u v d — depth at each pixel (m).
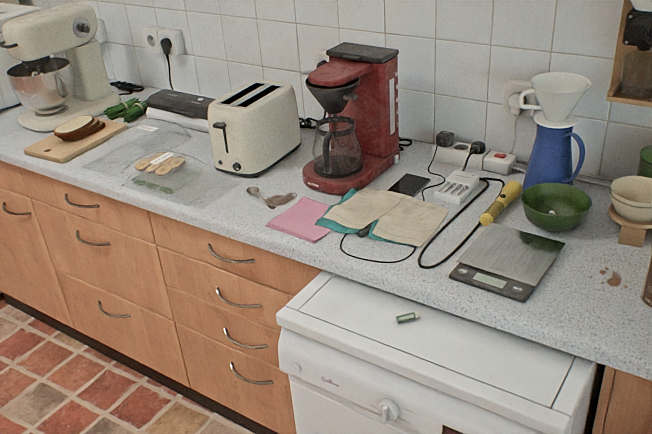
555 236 1.467
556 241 1.415
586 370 1.185
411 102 1.891
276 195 1.716
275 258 1.616
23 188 2.195
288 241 1.525
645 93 1.474
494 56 1.687
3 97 2.383
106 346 2.527
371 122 1.732
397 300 1.394
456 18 1.697
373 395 1.302
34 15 2.143
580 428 1.279
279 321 1.384
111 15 2.449
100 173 1.902
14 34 2.061
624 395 1.224
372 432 1.402
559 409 1.114
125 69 2.550
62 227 2.168
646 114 1.544
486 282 1.318
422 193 1.665
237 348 1.908
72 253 2.215
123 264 2.054
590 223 1.502
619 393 1.228
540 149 1.552
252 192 1.733
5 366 2.559
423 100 1.865
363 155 1.792
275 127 1.815
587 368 1.189
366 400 1.321
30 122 2.199
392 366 1.247
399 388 1.264
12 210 2.320
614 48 1.516
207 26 2.201
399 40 1.819
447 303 1.318
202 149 1.995
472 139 1.835
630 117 1.567
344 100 1.608
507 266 1.351
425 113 1.881
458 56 1.743
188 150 1.995
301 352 1.382
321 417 1.485
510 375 1.189
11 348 2.647
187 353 2.089
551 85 1.548
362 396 1.323
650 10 1.362
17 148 2.099
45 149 2.032
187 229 1.770
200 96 2.165
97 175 1.892
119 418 2.291
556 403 1.125
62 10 2.177
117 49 2.521
